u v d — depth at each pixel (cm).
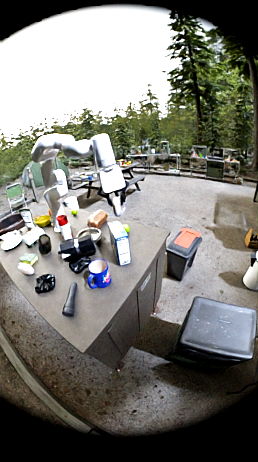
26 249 88.8
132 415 48.5
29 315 131.8
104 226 105.9
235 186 440.2
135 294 67.2
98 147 54.3
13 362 73.3
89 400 60.5
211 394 51.7
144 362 90.8
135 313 75.4
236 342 51.3
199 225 260.4
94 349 44.7
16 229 238.0
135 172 682.2
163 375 77.9
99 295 58.0
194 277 165.1
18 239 97.3
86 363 91.5
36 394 52.4
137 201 380.3
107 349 55.0
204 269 172.6
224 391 49.7
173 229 259.0
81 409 52.0
